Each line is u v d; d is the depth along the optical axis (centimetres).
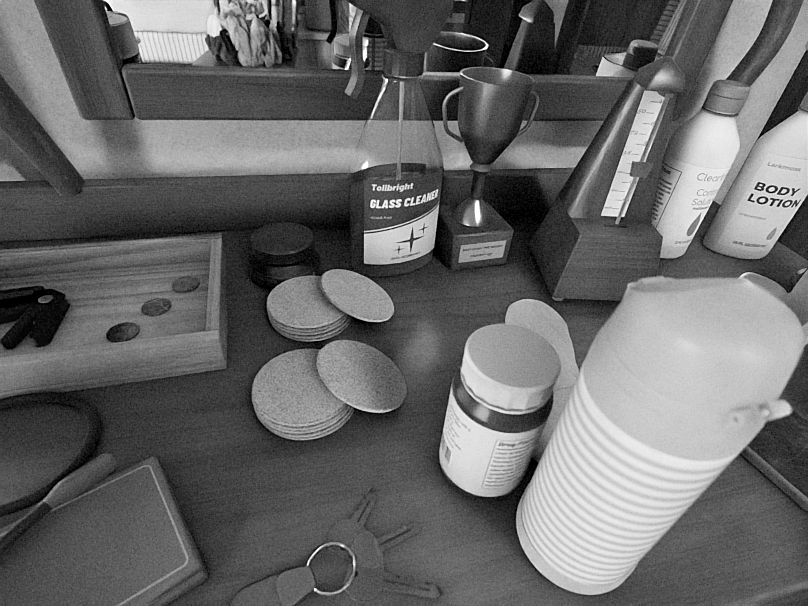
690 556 28.6
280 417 31.9
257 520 28.3
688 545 29.1
